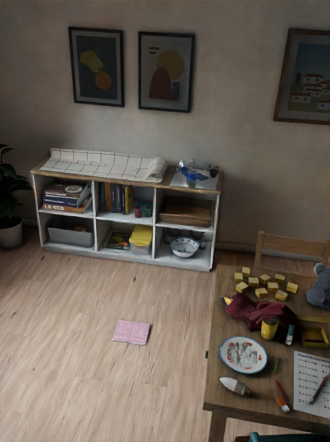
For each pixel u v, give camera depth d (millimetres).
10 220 3755
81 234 3606
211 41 3051
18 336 2856
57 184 3555
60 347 2784
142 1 3005
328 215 3539
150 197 3719
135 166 3439
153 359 2723
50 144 3662
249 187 3537
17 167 3829
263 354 1802
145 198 3732
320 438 1706
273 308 1964
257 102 3198
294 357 1816
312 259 3752
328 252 2373
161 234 3825
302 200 3514
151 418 2366
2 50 3343
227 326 1959
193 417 2382
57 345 2798
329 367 1778
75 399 2453
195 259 3570
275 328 1861
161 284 3383
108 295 3245
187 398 2485
